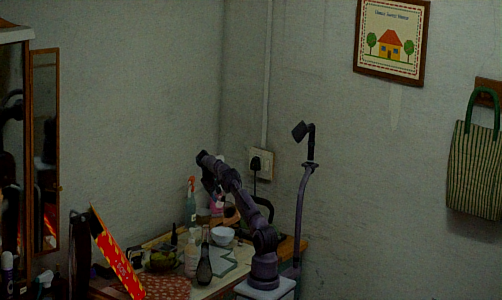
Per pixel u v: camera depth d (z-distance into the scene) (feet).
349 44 13.884
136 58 13.589
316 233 14.754
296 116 14.657
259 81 14.994
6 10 11.408
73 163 12.823
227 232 14.526
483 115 12.769
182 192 15.060
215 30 15.123
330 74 14.162
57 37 12.197
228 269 13.505
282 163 14.957
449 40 12.909
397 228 13.849
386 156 13.783
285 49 14.596
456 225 13.258
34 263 12.493
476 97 12.723
